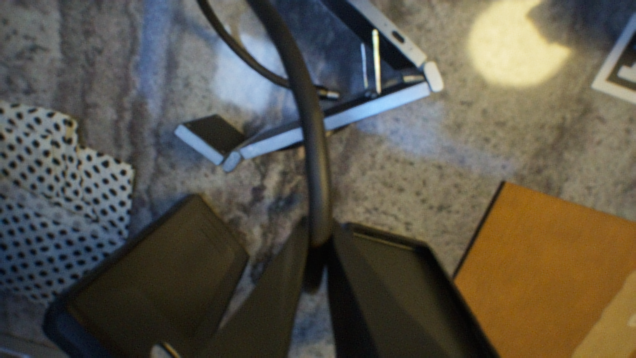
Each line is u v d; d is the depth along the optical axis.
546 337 0.287
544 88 0.229
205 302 0.198
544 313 0.280
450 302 0.209
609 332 0.283
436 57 0.226
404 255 0.256
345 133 0.245
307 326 0.302
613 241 0.257
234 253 0.256
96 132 0.254
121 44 0.233
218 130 0.218
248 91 0.239
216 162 0.190
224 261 0.239
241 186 0.262
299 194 0.262
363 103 0.180
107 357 0.133
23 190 0.256
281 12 0.222
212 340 0.054
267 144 0.185
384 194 0.258
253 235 0.275
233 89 0.239
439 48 0.224
